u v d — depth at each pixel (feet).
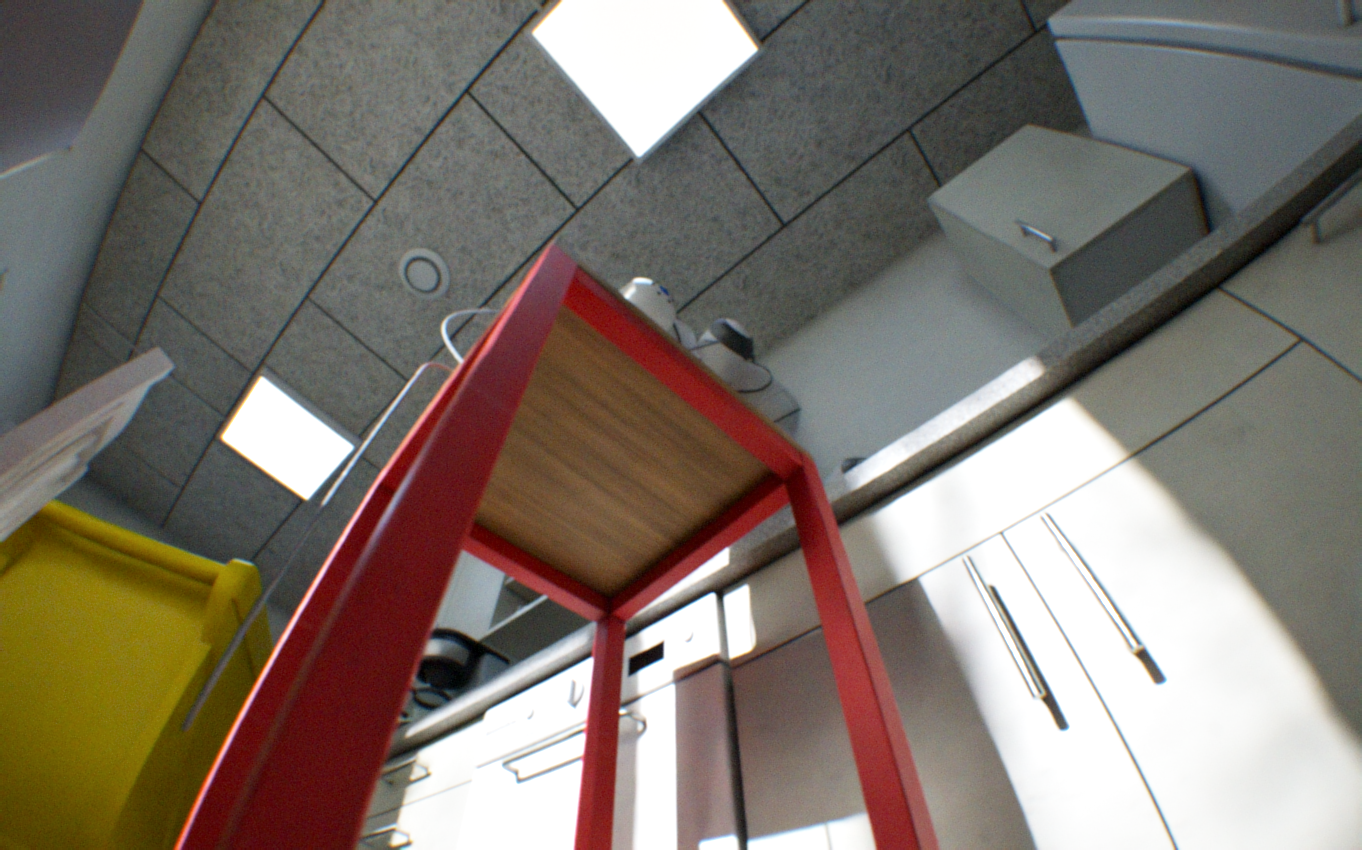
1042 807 1.349
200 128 6.312
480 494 0.795
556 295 1.414
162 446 9.310
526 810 2.691
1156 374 1.907
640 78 6.091
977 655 1.773
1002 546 1.961
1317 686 1.000
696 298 7.886
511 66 6.162
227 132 6.378
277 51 5.884
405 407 8.878
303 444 9.027
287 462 9.251
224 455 9.432
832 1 5.781
